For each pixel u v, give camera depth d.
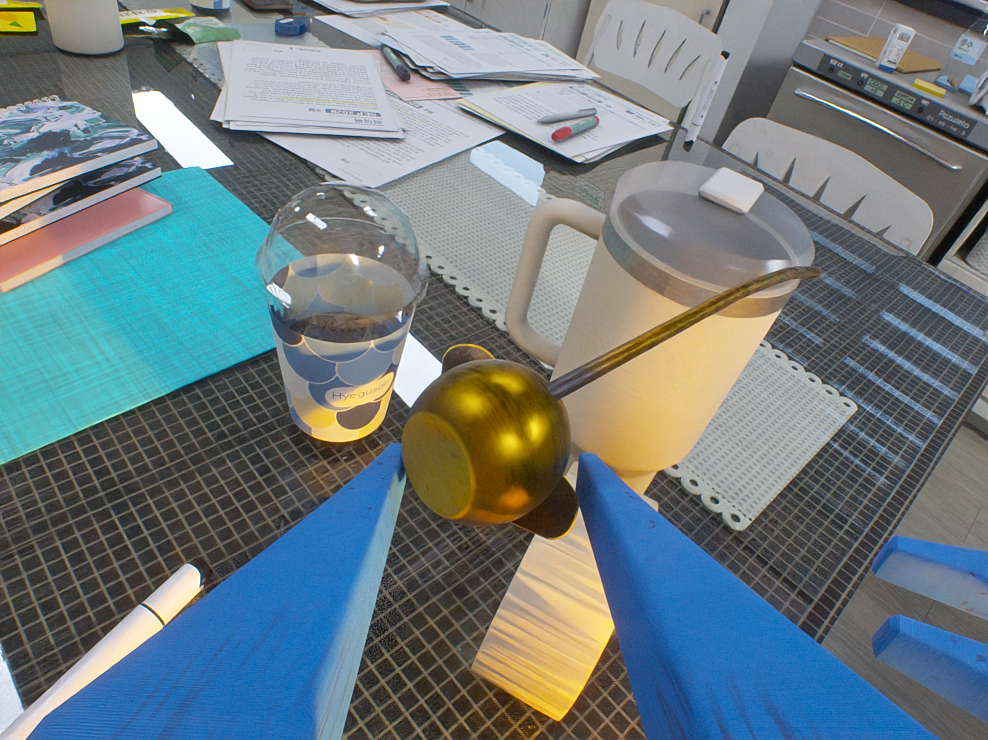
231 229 0.598
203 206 0.616
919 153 1.534
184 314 0.501
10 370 0.426
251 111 0.770
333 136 0.781
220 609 0.076
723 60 0.935
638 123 1.021
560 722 0.341
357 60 0.973
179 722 0.058
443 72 0.997
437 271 0.624
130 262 0.533
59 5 0.775
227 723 0.059
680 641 0.077
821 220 0.929
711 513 0.472
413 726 0.324
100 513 0.372
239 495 0.401
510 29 2.414
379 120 0.822
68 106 0.592
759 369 0.617
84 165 0.518
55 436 0.396
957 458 1.745
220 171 0.683
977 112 1.456
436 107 0.916
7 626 0.316
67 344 0.453
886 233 0.984
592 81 1.122
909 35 1.497
